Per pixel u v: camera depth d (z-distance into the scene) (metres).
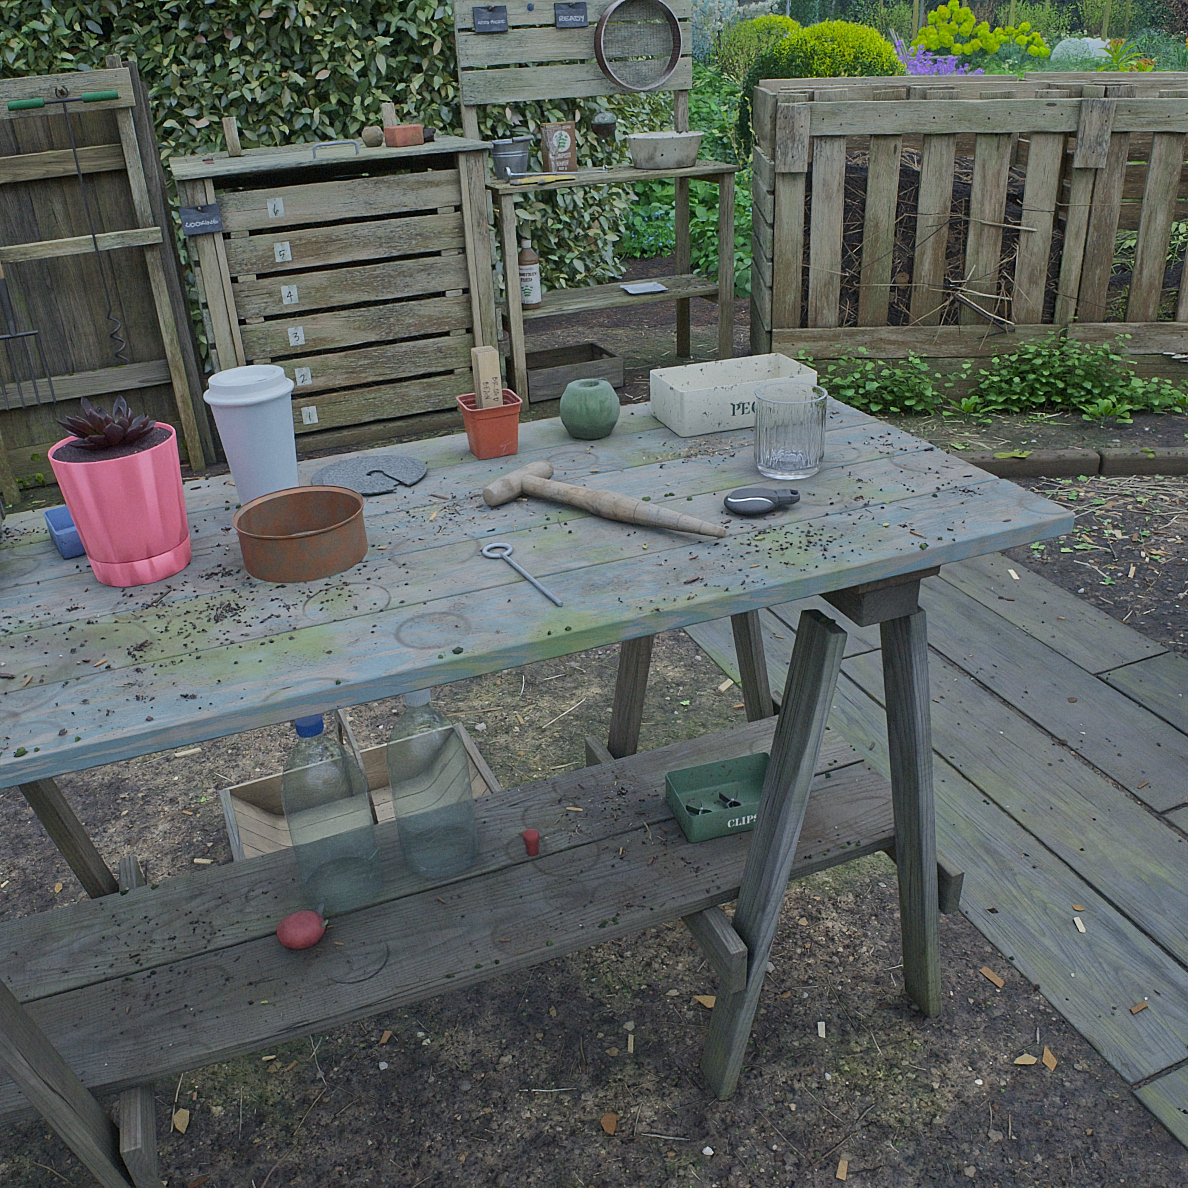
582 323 5.231
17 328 3.339
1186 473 3.138
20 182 3.167
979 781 1.901
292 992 1.163
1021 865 1.704
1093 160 3.384
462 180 3.511
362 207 3.459
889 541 1.016
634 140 3.826
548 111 5.158
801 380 1.324
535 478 1.147
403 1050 1.445
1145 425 3.538
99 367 3.485
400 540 1.079
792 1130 1.302
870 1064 1.382
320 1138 1.329
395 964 1.195
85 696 0.839
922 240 3.595
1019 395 3.700
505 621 0.914
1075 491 3.051
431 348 3.749
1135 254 3.561
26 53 4.234
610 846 1.356
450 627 0.910
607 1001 1.506
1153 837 1.741
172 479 1.003
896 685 1.176
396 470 1.246
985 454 3.178
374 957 1.205
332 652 0.882
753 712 1.669
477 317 3.733
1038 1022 1.430
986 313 3.666
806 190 3.573
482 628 0.905
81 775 2.057
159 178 3.310
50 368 3.425
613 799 1.441
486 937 1.226
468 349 3.799
